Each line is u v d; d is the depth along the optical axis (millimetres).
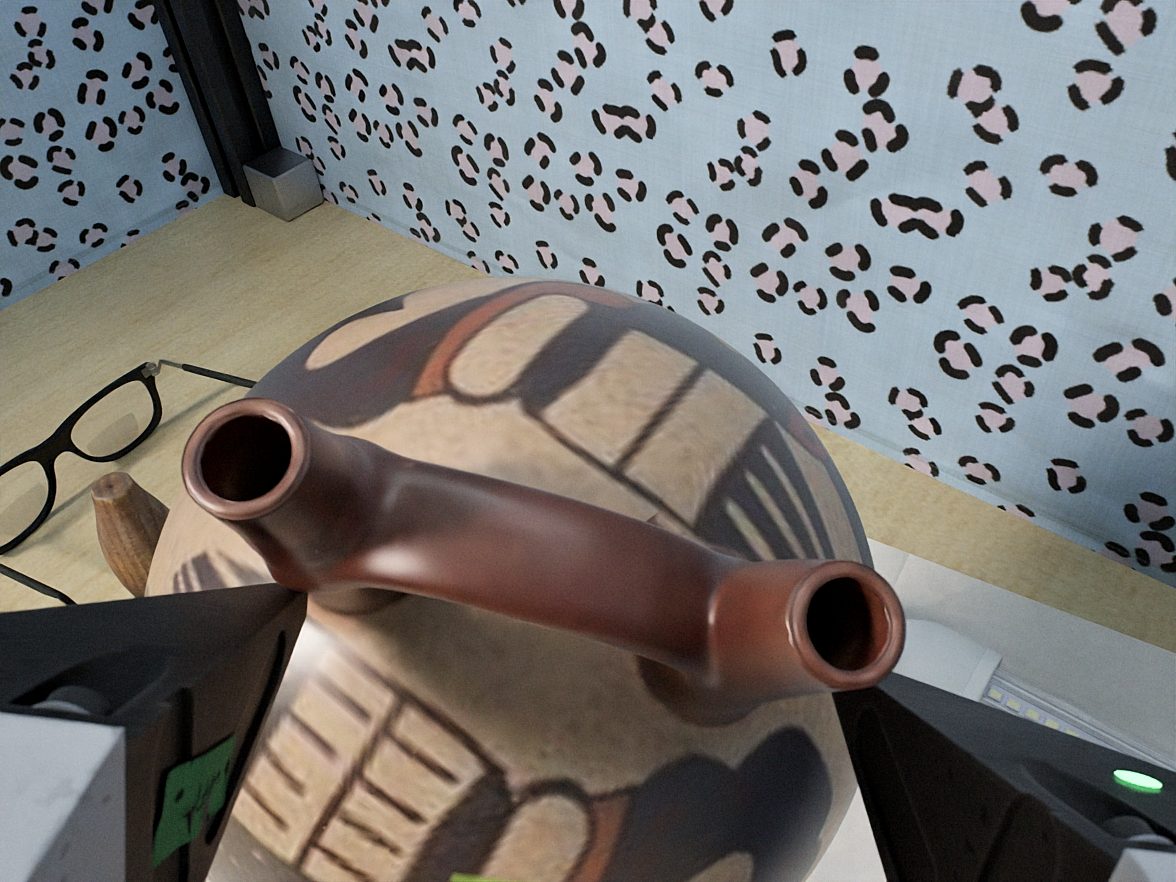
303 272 673
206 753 93
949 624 435
